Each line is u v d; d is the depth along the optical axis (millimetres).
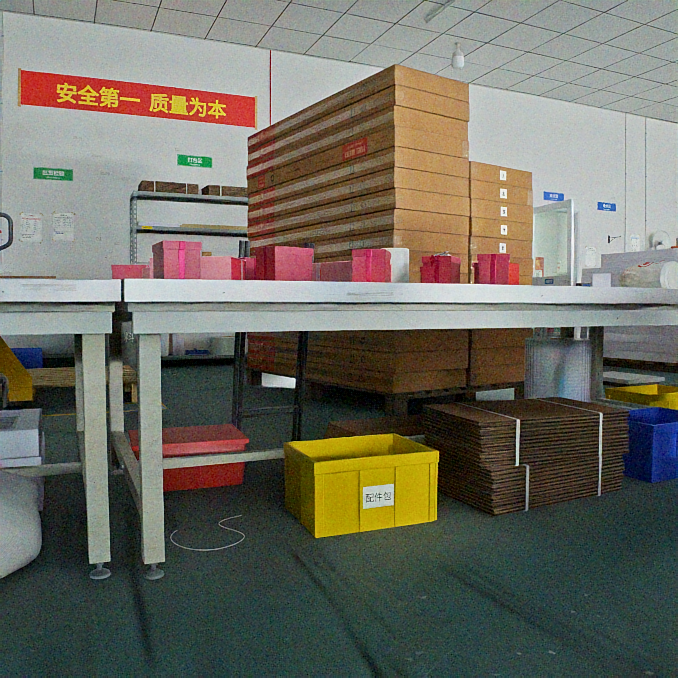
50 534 1813
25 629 1264
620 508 2055
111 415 2453
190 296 1486
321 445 2105
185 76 7130
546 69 8069
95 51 6729
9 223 3707
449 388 4005
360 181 3973
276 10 6469
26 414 2268
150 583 1499
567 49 7410
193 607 1380
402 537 1816
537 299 1900
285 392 4892
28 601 1389
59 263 6687
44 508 2048
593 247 9696
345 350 4164
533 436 2050
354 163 4024
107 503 1519
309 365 4536
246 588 1480
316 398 4558
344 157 4109
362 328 1686
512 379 4326
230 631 1278
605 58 7651
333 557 1670
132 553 1683
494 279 1917
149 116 6980
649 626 1279
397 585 1498
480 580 1522
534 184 9186
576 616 1332
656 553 1669
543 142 9225
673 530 1840
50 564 1598
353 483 1846
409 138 3741
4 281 1369
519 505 2030
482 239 4122
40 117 6543
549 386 3018
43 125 6559
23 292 1385
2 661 1142
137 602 1399
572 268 8298
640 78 8303
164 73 7035
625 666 1134
